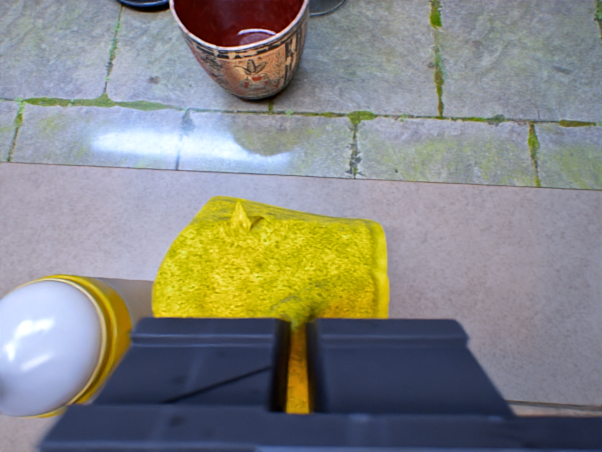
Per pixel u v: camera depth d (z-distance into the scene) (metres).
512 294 0.251
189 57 0.303
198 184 0.278
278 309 0.135
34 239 0.271
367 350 0.051
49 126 0.291
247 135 0.284
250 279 0.170
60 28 0.314
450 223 0.265
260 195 0.274
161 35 0.309
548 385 0.237
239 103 0.291
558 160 0.272
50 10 0.319
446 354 0.050
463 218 0.265
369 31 0.304
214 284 0.170
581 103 0.283
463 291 0.253
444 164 0.274
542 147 0.275
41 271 0.265
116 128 0.289
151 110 0.292
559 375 0.238
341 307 0.151
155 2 0.303
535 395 0.236
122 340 0.157
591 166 0.270
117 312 0.159
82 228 0.272
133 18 0.315
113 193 0.278
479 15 0.305
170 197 0.276
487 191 0.270
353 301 0.153
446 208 0.268
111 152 0.284
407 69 0.294
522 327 0.246
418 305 0.252
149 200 0.276
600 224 0.261
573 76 0.288
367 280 0.155
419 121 0.283
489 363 0.241
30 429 0.240
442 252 0.260
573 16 0.302
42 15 0.318
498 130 0.279
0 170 0.286
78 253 0.268
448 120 0.282
